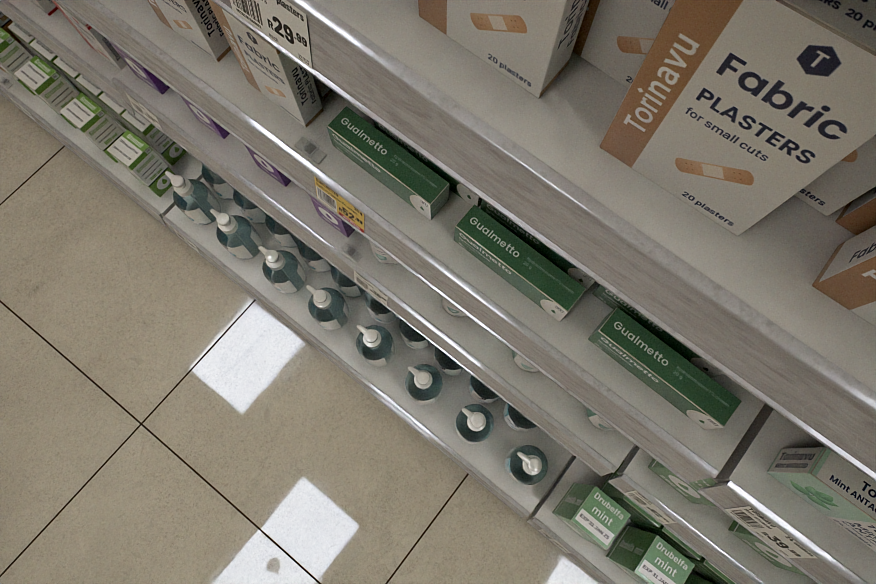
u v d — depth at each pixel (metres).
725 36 0.195
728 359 0.294
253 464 1.260
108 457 1.263
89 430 1.276
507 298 0.525
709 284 0.266
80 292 1.352
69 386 1.299
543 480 1.073
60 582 1.203
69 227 1.391
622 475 0.757
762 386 0.292
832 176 0.256
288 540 1.223
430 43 0.299
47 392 1.296
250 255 1.156
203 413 1.286
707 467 0.489
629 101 0.246
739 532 0.715
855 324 0.264
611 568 1.037
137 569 1.209
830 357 0.260
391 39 0.299
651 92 0.234
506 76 0.294
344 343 1.134
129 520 1.232
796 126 0.205
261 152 0.600
